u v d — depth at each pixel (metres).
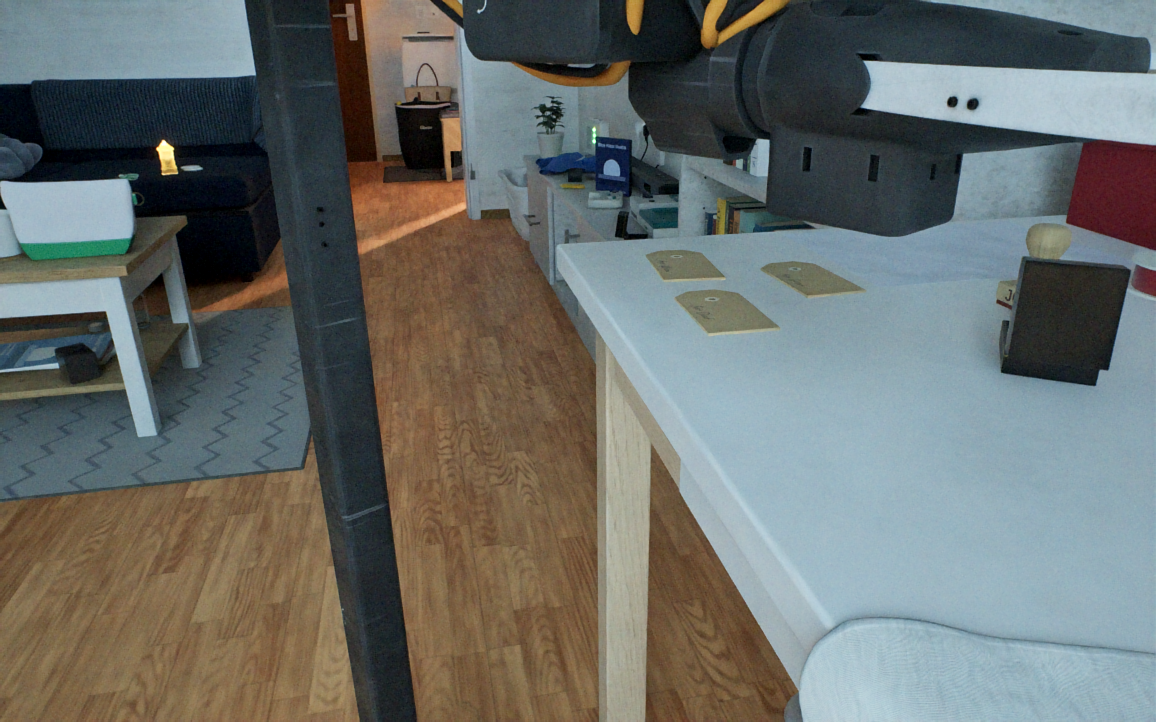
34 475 1.798
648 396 0.472
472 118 4.047
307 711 1.173
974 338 0.516
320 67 0.464
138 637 1.319
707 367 0.474
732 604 1.391
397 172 5.669
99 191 1.836
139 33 3.605
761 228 1.406
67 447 1.919
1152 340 0.511
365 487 0.568
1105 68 0.200
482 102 4.040
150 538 1.579
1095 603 0.277
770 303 0.584
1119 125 0.161
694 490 0.520
